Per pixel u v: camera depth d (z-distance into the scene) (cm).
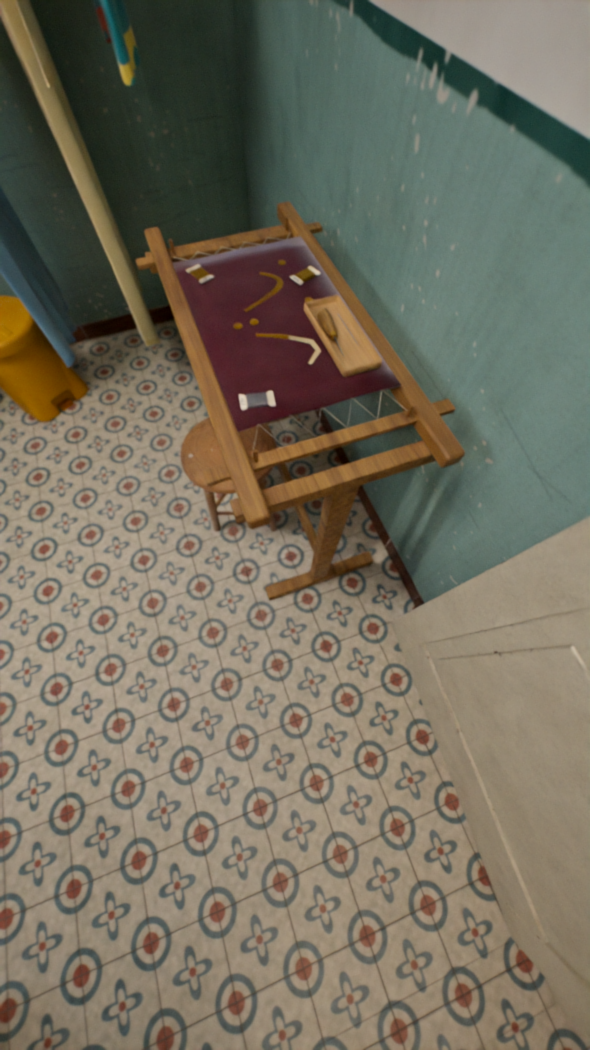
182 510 147.5
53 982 91.1
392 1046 86.3
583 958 65.9
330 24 74.0
